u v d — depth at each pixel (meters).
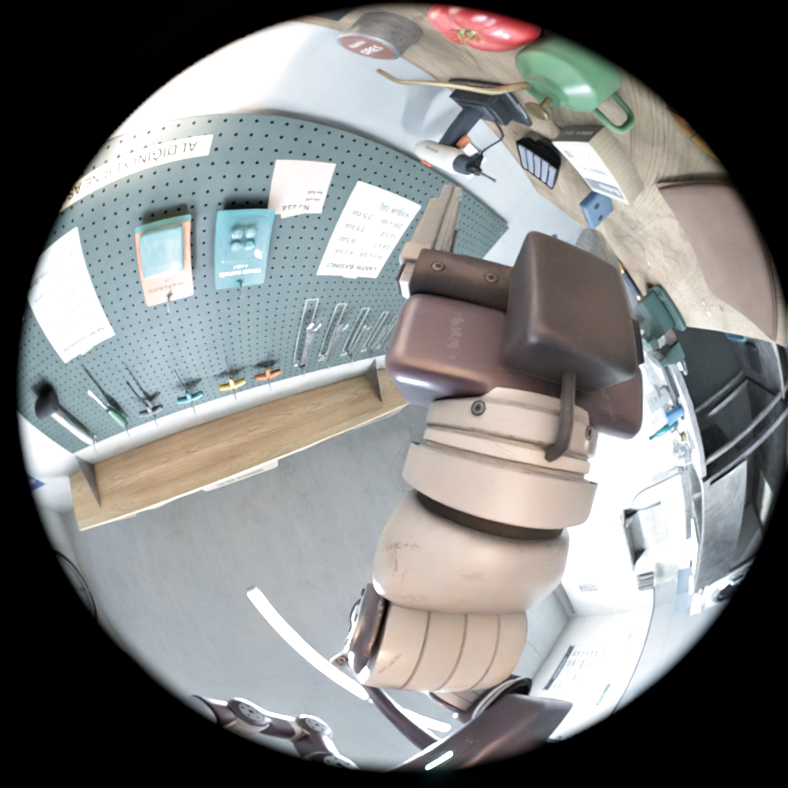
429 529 0.050
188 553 0.602
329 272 0.496
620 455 1.048
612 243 0.359
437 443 0.064
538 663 0.819
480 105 0.134
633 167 0.072
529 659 0.865
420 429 1.925
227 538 0.806
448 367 0.058
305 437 0.917
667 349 0.296
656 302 0.285
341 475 1.392
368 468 1.514
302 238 0.367
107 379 0.203
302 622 0.710
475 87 0.050
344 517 1.246
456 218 0.087
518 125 0.177
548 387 0.054
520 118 0.139
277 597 0.749
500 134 0.259
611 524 1.100
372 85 0.118
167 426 0.531
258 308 0.454
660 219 0.106
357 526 1.251
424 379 0.060
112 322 0.158
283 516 1.064
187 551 0.605
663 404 0.763
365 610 0.052
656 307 0.289
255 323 0.487
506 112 0.136
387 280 0.647
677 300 0.206
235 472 0.680
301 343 0.681
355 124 0.194
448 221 0.085
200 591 0.502
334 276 0.518
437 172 0.369
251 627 0.531
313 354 0.776
